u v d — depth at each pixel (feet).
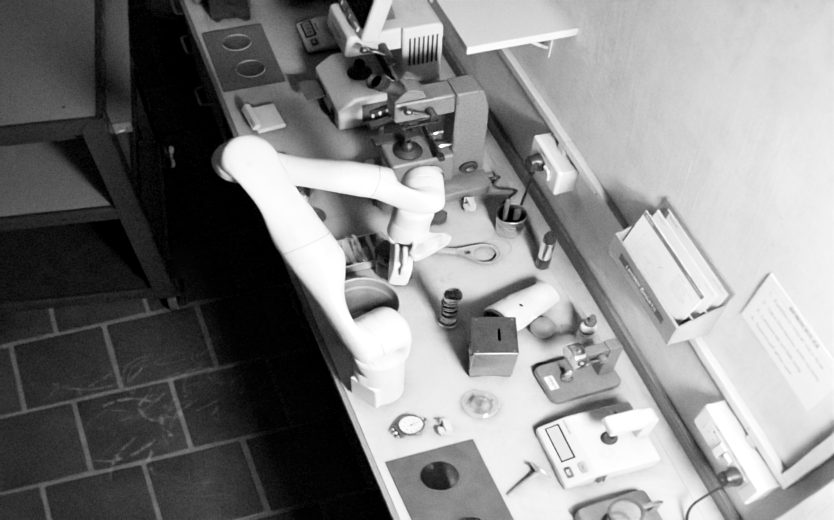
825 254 4.334
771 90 4.300
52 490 8.878
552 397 6.604
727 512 6.117
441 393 6.701
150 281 9.224
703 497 5.916
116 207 8.023
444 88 6.746
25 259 9.606
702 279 5.374
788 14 3.991
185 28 10.992
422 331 6.980
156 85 11.847
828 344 4.542
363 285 6.808
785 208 4.517
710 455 6.212
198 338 9.834
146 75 11.944
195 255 10.412
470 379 6.766
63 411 9.341
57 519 8.719
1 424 9.247
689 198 5.370
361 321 5.814
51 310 10.000
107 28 7.999
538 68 6.770
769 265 4.816
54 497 8.839
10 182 8.238
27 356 9.681
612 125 5.976
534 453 6.456
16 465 9.010
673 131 5.282
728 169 4.881
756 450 5.519
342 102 7.801
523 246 7.417
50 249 9.680
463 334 6.971
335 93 7.875
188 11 8.888
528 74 6.983
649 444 6.288
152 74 11.955
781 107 4.274
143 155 10.395
